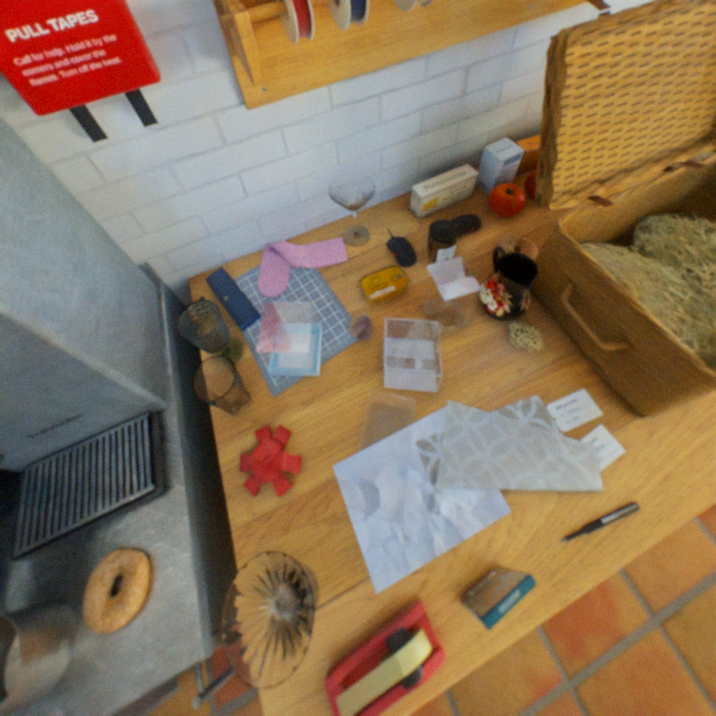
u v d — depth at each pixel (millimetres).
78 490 604
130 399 625
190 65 605
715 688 963
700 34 647
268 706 485
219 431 704
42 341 452
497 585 472
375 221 1001
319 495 625
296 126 765
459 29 737
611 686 982
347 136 837
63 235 565
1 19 446
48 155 613
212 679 1061
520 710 972
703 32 646
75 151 626
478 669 1023
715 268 714
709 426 632
